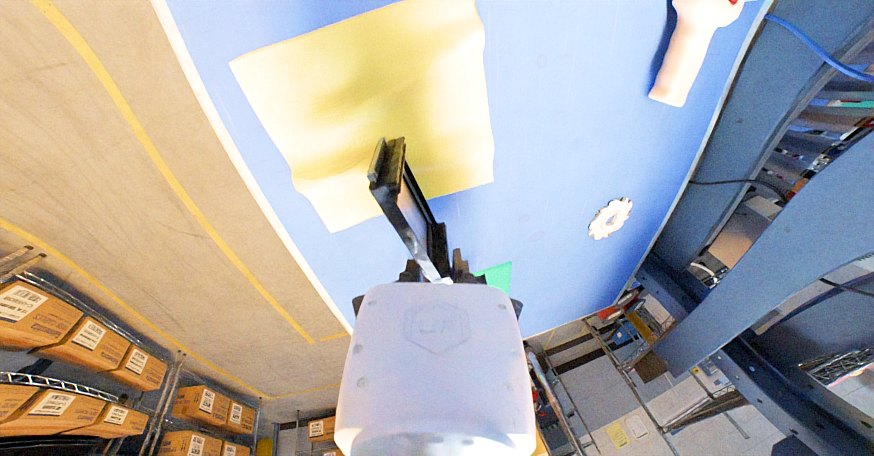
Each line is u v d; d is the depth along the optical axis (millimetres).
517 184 347
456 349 124
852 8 232
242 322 1717
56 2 565
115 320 1414
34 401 880
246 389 2391
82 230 998
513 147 309
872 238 220
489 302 158
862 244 226
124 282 1256
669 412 2677
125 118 806
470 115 271
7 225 879
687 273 570
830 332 300
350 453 93
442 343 129
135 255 1177
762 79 313
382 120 252
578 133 318
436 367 115
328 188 272
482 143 288
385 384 108
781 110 301
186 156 978
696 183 465
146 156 920
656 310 3022
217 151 1007
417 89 236
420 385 107
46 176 814
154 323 1521
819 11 249
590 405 2996
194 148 970
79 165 835
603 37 245
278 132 234
